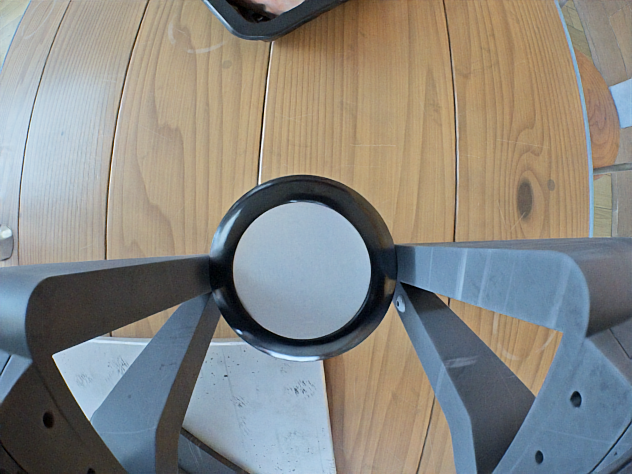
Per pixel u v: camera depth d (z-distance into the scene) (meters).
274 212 0.076
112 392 0.055
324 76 0.231
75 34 0.230
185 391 0.065
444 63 0.230
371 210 0.076
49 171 0.235
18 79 0.231
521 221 0.235
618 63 1.023
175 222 0.236
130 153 0.234
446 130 0.232
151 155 0.234
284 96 0.232
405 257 0.082
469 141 0.233
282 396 0.227
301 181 0.076
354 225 0.075
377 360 0.239
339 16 0.229
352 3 0.229
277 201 0.075
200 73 0.232
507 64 0.230
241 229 0.075
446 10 0.229
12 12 1.231
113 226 0.236
